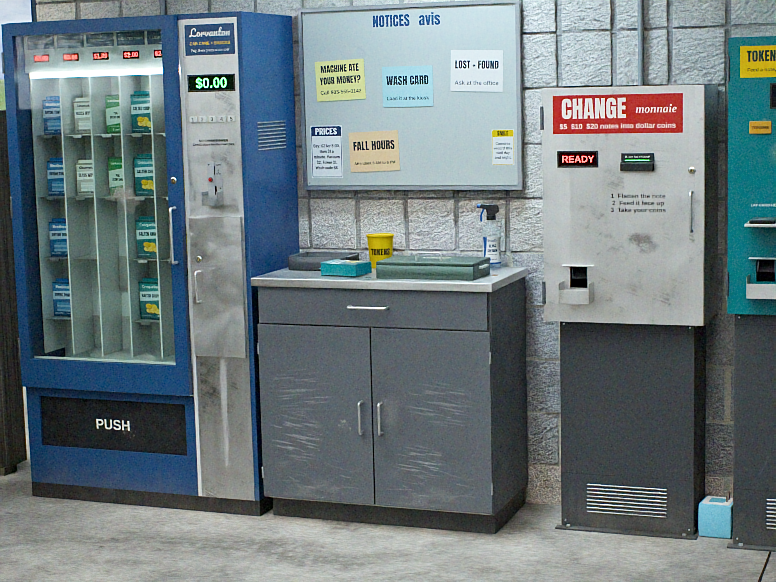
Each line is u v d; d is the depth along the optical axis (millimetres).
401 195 5561
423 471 5151
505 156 5359
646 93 4846
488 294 5000
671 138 4837
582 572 4718
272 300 5270
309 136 5622
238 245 5300
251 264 5322
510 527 5226
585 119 4929
